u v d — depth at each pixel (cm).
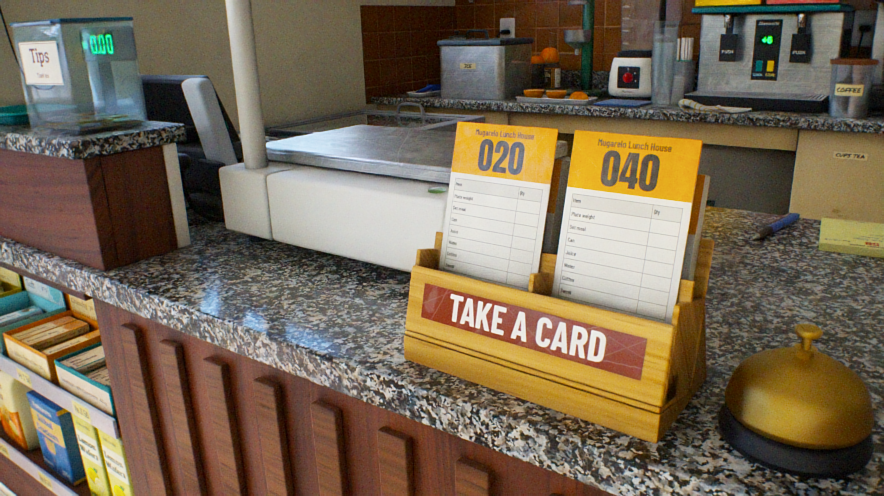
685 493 37.8
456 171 51.0
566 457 41.9
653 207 42.3
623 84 233.4
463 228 50.7
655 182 42.2
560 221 48.8
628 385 41.0
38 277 85.8
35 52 71.8
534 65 268.9
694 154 40.8
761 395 38.2
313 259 75.1
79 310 109.0
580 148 45.2
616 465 40.0
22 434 111.4
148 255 77.0
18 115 80.1
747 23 212.6
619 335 41.3
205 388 68.8
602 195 44.3
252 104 75.7
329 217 70.2
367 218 67.0
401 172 69.8
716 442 40.5
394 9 276.1
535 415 44.0
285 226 74.9
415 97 263.0
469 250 50.4
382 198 65.1
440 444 51.0
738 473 37.6
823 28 200.9
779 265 69.2
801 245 75.0
